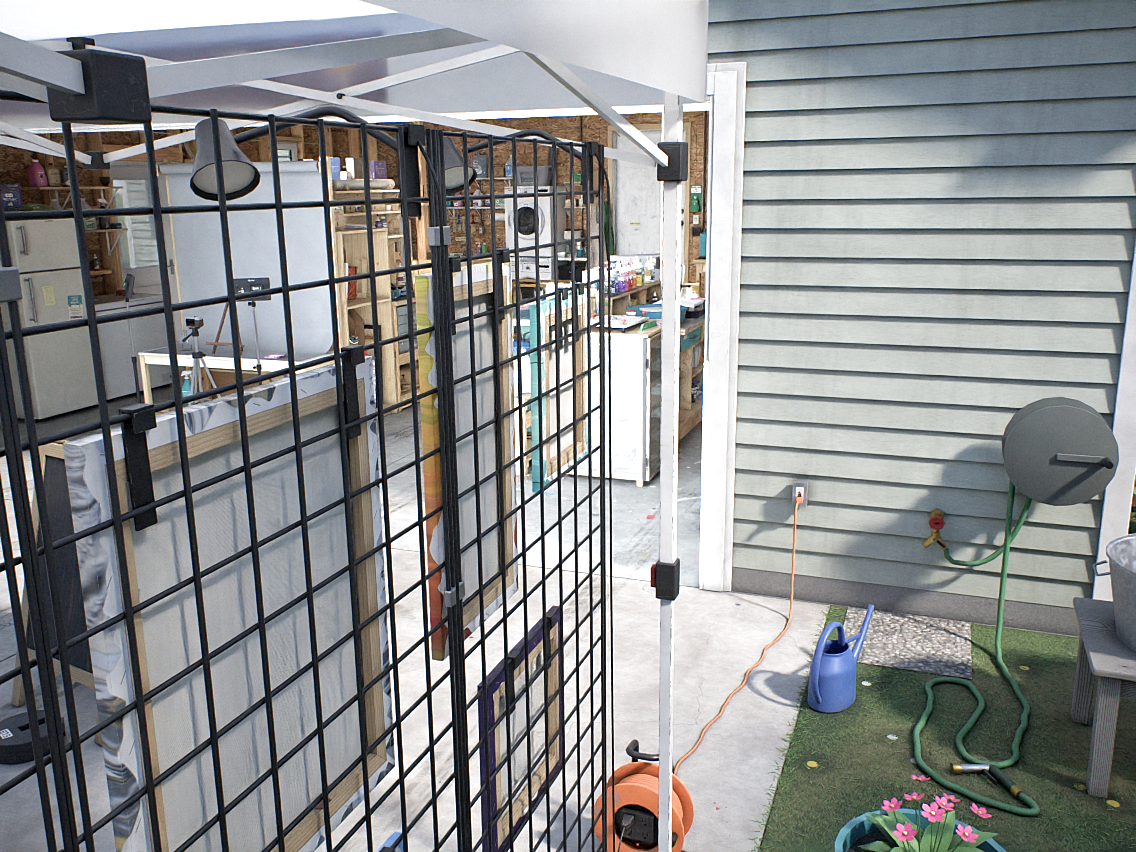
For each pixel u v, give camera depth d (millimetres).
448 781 1351
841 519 4288
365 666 1165
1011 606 4122
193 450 855
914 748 3251
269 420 949
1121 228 3687
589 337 1739
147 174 9863
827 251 4054
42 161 8673
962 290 3921
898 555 4236
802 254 4090
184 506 874
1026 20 3635
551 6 1158
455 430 1279
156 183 772
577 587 1773
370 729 1184
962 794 3023
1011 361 3914
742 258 4188
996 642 3904
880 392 4109
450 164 1756
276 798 979
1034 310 3841
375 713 1178
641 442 6024
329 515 1086
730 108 4030
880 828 2318
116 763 807
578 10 1236
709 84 4037
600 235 1755
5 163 8406
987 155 3777
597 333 5959
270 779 1023
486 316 1419
